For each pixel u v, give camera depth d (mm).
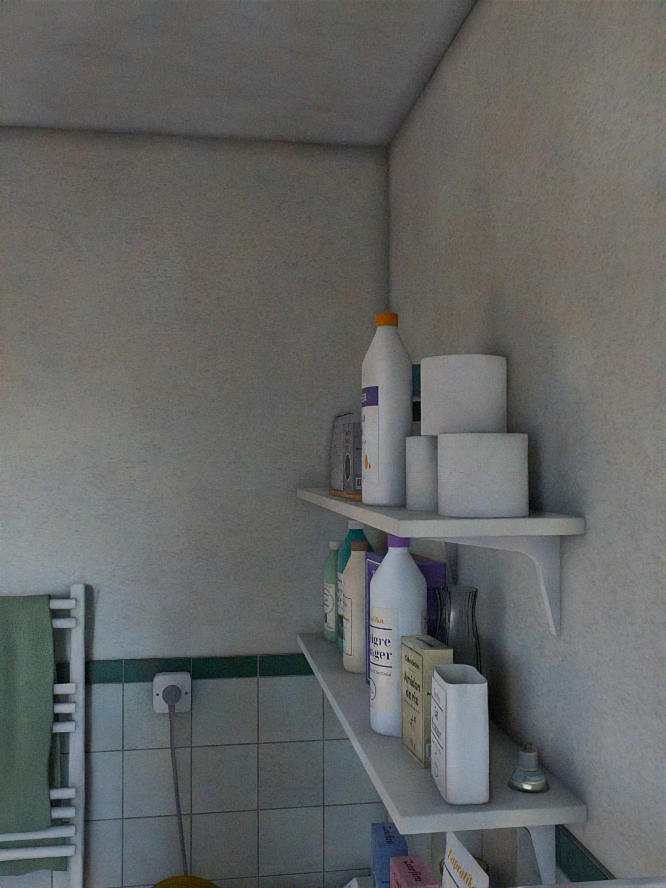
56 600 1867
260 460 2020
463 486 1026
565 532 1013
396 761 1159
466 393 1077
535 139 1168
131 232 1981
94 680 1953
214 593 2001
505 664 1282
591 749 1003
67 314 1959
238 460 2012
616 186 942
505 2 1283
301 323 2037
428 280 1710
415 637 1213
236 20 1475
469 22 1453
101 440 1967
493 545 1075
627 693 918
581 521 1016
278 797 2011
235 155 2018
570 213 1058
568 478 1063
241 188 2019
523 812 1002
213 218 2009
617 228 939
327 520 2042
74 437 1959
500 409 1095
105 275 1972
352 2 1418
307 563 2034
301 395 2036
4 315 1939
